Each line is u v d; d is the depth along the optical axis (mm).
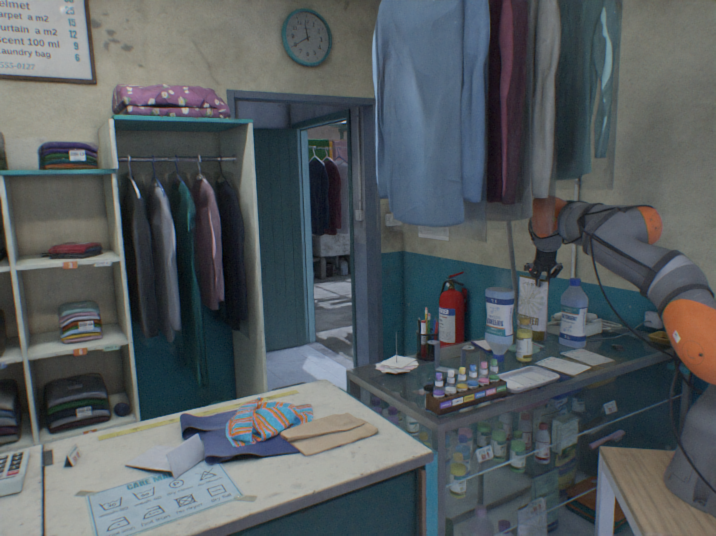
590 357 1868
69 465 1336
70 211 2602
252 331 2777
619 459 1427
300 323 5173
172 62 2754
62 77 2515
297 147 4920
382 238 3543
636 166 2154
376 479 1277
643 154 2124
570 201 1868
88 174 2407
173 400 2987
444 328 3073
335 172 5225
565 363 1816
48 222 2562
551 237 1876
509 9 1369
